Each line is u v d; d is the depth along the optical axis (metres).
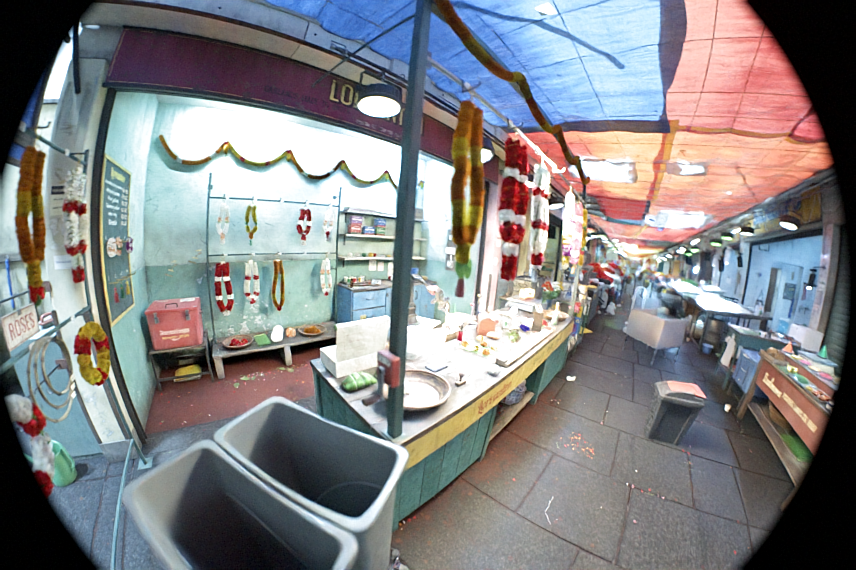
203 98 0.996
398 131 1.871
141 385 1.209
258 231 2.456
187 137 1.683
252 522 0.458
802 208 1.183
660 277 9.752
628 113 1.326
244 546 0.472
